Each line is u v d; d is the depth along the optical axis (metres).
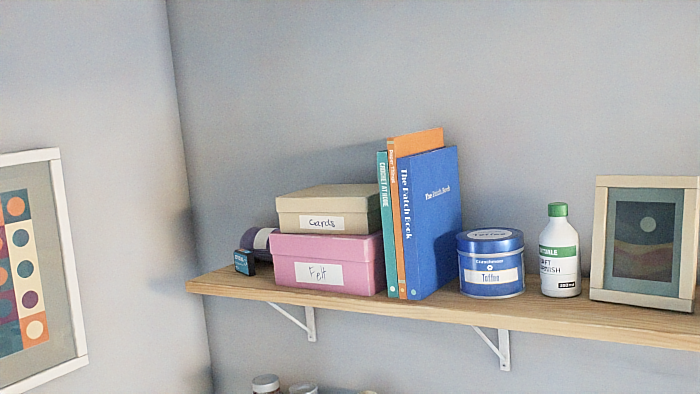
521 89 1.045
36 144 1.179
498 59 1.056
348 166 1.241
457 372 1.193
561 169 1.033
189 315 1.480
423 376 1.233
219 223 1.443
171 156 1.435
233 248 1.434
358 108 1.209
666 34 0.924
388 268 1.016
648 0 0.929
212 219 1.452
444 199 1.060
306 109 1.270
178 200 1.452
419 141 1.039
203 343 1.516
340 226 1.071
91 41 1.269
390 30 1.148
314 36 1.232
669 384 1.002
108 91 1.302
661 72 0.936
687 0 0.903
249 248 1.290
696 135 0.926
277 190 1.342
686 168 0.940
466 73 1.088
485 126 1.087
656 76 0.940
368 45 1.176
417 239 0.985
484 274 0.970
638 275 0.891
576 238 0.942
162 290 1.417
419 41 1.123
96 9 1.278
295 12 1.245
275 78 1.296
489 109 1.078
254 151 1.356
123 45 1.330
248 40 1.316
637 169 0.974
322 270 1.081
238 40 1.329
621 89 0.967
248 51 1.320
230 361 1.499
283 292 1.105
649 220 0.887
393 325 1.249
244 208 1.397
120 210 1.327
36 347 1.171
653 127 0.953
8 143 1.137
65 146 1.226
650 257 0.883
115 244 1.318
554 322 0.866
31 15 1.169
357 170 1.232
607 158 0.994
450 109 1.114
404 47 1.139
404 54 1.142
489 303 0.956
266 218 1.370
